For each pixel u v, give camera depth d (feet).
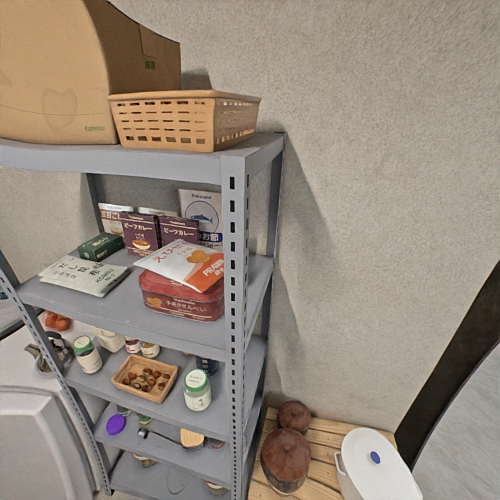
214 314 2.136
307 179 2.696
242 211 1.374
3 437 3.401
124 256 3.063
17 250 4.595
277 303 3.553
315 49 2.149
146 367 3.294
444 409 3.684
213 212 2.836
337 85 2.246
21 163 1.629
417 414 3.885
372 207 2.660
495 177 2.236
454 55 1.968
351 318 3.353
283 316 3.631
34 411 3.088
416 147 2.300
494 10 1.899
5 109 1.717
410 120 2.211
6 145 1.599
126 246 3.274
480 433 5.622
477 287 2.728
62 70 1.468
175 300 2.135
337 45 2.091
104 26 1.365
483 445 5.480
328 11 2.007
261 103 2.480
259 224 3.073
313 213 2.845
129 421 3.900
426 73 2.028
